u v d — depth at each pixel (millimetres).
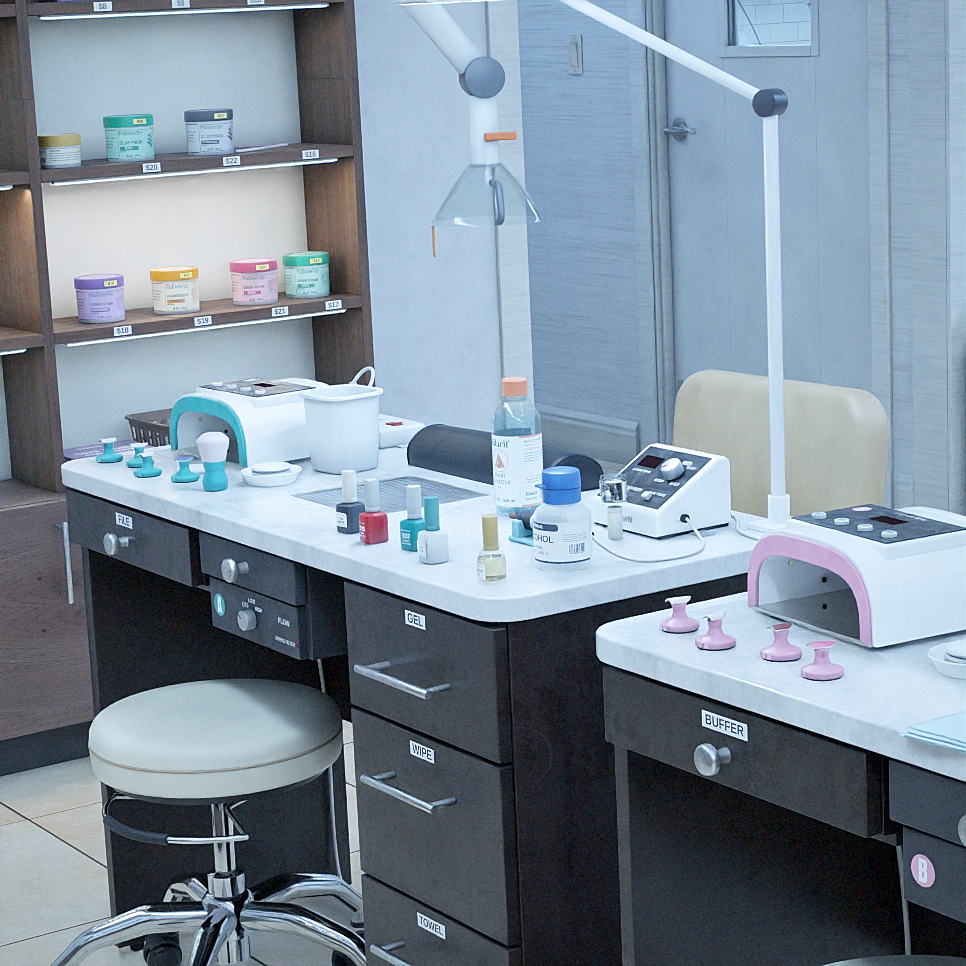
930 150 6072
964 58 6001
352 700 2906
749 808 2605
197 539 3220
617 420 7342
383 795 2877
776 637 2331
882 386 6339
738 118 6765
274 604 3051
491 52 5227
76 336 4555
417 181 5186
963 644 2260
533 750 2674
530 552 2830
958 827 2021
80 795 4457
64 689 4560
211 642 3699
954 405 6148
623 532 2912
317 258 4880
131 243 4819
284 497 3214
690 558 2763
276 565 3018
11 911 3895
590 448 7466
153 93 4801
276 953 3669
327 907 3846
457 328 5295
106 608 3592
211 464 3266
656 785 2527
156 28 4786
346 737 4733
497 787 2663
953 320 6105
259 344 5012
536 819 2689
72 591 4498
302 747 3215
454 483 3255
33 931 3805
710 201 6920
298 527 3025
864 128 6353
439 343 5274
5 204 4572
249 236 4964
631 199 7135
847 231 6464
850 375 6538
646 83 6988
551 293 7543
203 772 3160
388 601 2800
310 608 3001
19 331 4576
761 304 6800
